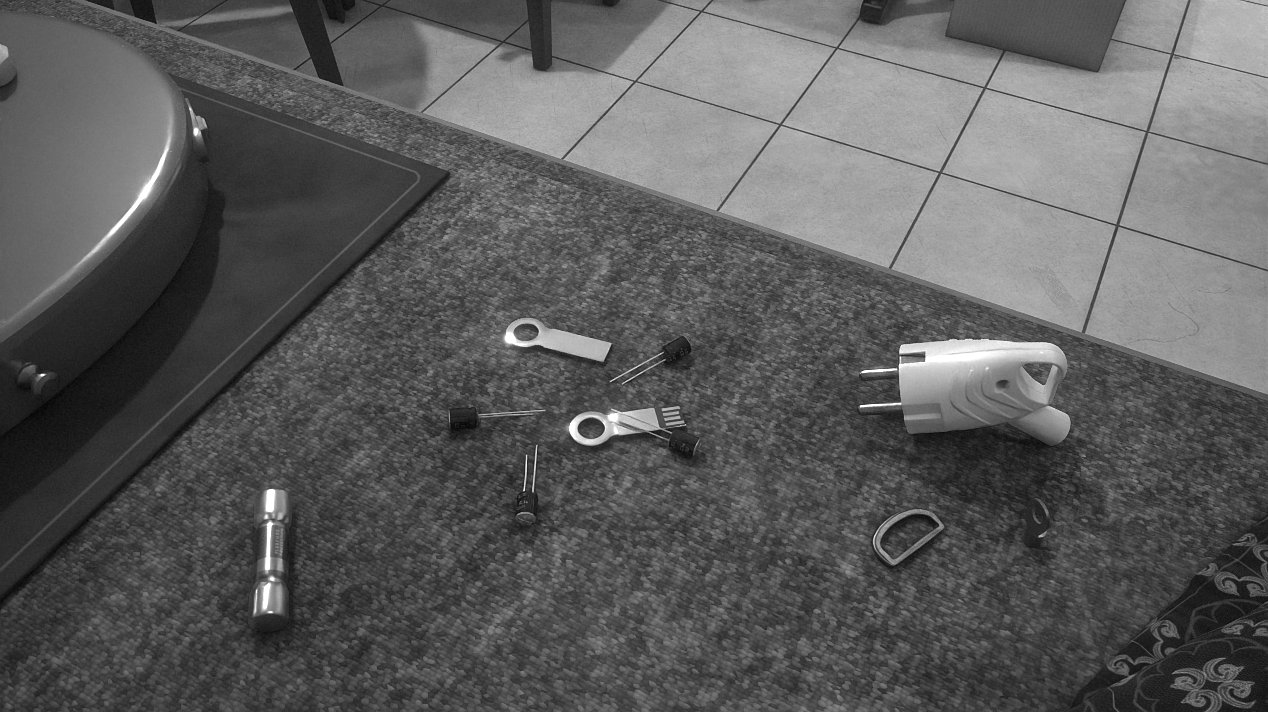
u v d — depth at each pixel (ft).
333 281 1.573
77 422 1.381
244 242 1.628
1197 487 1.341
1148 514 1.312
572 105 6.498
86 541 1.270
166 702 1.133
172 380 1.433
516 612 1.211
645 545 1.274
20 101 1.572
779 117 6.431
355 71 6.734
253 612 1.163
